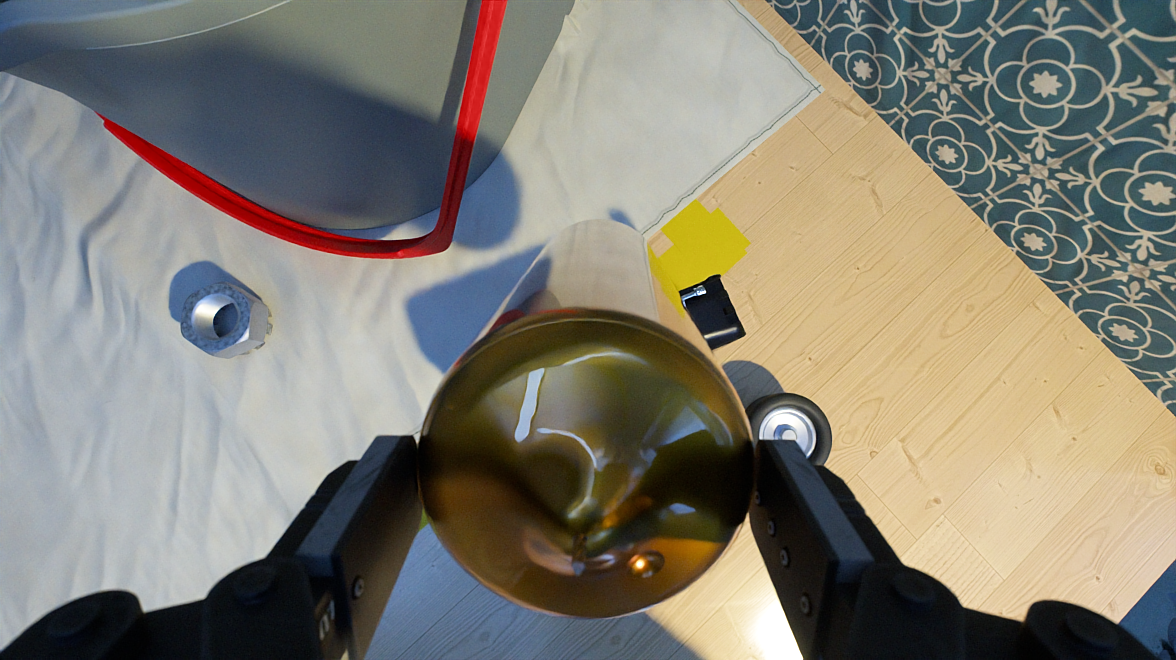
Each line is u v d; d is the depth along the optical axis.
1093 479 0.435
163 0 0.178
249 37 0.212
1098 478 0.435
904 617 0.072
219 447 0.412
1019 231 0.440
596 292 0.123
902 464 0.431
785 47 0.477
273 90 0.244
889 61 0.428
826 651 0.087
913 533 0.424
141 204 0.436
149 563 0.400
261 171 0.318
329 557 0.082
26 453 0.407
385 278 0.435
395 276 0.436
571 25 0.460
